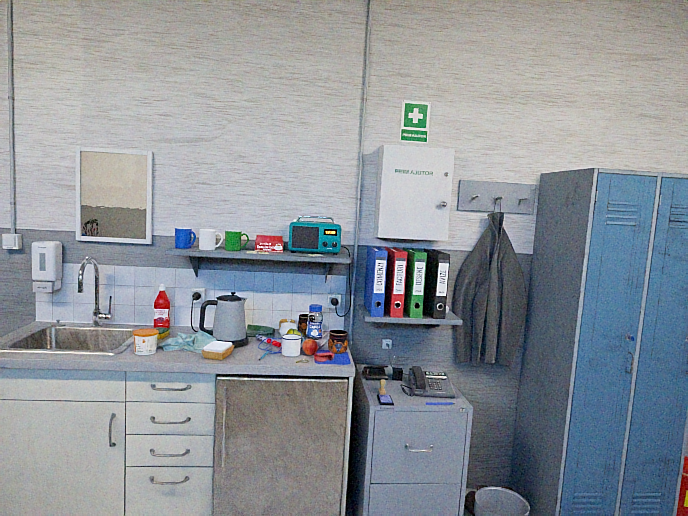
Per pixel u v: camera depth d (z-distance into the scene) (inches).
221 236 95.38
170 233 101.19
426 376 96.57
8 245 97.12
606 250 89.10
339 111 101.39
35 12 94.14
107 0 95.03
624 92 106.34
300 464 84.57
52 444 81.90
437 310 96.18
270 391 82.59
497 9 101.87
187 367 80.85
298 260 94.34
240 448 83.27
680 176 88.73
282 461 84.21
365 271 105.79
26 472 82.06
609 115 106.63
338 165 102.65
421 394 89.44
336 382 83.44
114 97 97.18
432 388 92.54
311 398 83.37
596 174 87.27
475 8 101.45
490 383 111.38
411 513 89.14
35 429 81.36
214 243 95.60
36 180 97.66
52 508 83.16
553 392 97.07
